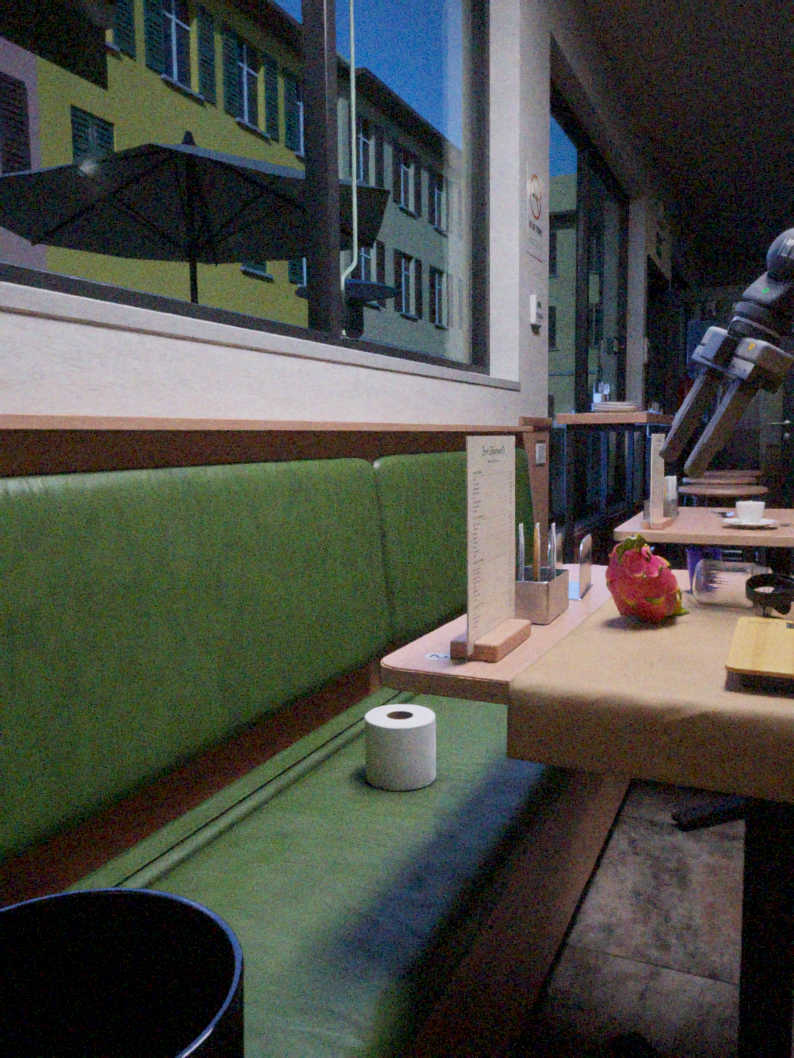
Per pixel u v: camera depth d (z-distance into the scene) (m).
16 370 0.991
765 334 1.005
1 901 0.974
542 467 3.167
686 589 1.184
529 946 1.315
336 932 0.870
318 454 1.608
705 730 0.675
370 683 1.848
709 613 1.021
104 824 1.121
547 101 3.093
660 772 0.692
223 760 1.360
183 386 1.268
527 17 2.829
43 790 0.944
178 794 1.259
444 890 0.955
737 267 8.984
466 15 2.819
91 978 0.204
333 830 1.096
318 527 1.536
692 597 1.122
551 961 1.455
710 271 9.098
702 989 1.474
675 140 5.289
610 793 1.942
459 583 2.165
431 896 0.940
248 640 1.315
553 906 1.455
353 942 0.853
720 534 1.827
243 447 1.383
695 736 0.678
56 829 0.966
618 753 0.706
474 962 1.067
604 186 5.057
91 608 1.027
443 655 0.842
